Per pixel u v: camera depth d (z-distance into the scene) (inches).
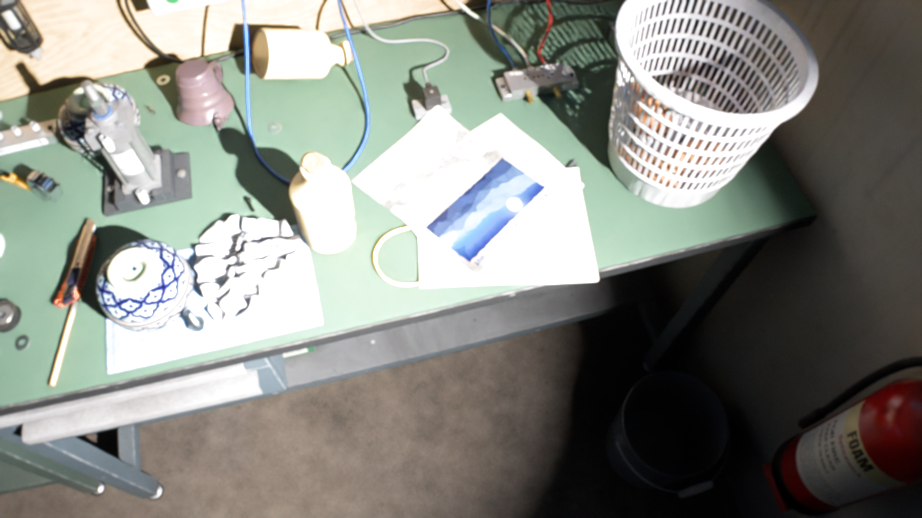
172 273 35.59
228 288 37.61
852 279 41.99
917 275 36.21
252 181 43.12
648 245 41.05
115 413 40.41
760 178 43.96
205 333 37.43
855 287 41.84
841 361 44.66
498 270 39.65
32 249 40.19
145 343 37.02
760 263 52.48
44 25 43.16
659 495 64.84
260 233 40.41
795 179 45.82
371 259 40.23
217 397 41.17
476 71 48.55
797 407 51.07
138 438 61.48
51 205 41.95
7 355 36.46
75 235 40.78
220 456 66.19
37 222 41.25
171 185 41.59
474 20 51.48
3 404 34.93
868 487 35.78
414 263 40.14
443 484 65.28
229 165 43.78
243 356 37.11
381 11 50.79
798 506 42.81
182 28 46.97
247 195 42.54
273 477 65.26
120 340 37.07
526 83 46.62
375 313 38.39
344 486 64.99
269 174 43.43
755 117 32.65
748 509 62.07
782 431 53.85
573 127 45.91
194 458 65.99
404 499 64.45
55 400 35.72
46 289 38.75
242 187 42.86
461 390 70.39
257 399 69.43
